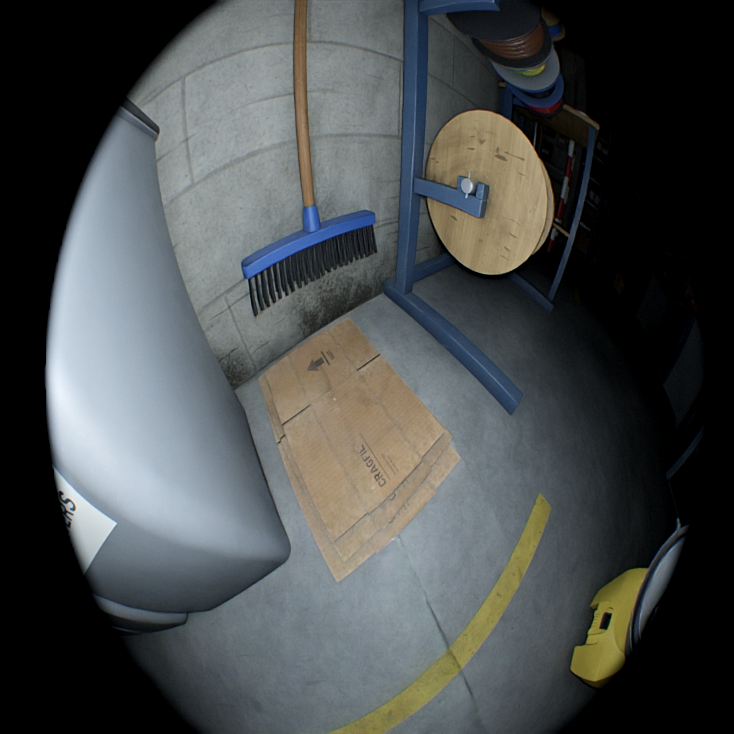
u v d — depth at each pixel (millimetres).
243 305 361
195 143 121
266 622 186
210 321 316
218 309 320
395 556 271
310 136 260
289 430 364
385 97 275
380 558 270
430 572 254
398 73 238
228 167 195
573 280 1035
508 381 410
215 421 202
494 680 113
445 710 97
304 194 298
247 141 191
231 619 168
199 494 103
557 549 226
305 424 372
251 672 115
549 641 116
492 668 131
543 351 531
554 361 508
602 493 251
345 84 216
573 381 462
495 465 347
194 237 214
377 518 292
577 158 900
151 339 89
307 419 377
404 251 491
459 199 309
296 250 336
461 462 356
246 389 440
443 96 326
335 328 519
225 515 129
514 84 167
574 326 645
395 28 135
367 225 412
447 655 167
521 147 182
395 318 580
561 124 283
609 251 1748
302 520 297
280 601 214
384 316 585
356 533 278
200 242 228
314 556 265
